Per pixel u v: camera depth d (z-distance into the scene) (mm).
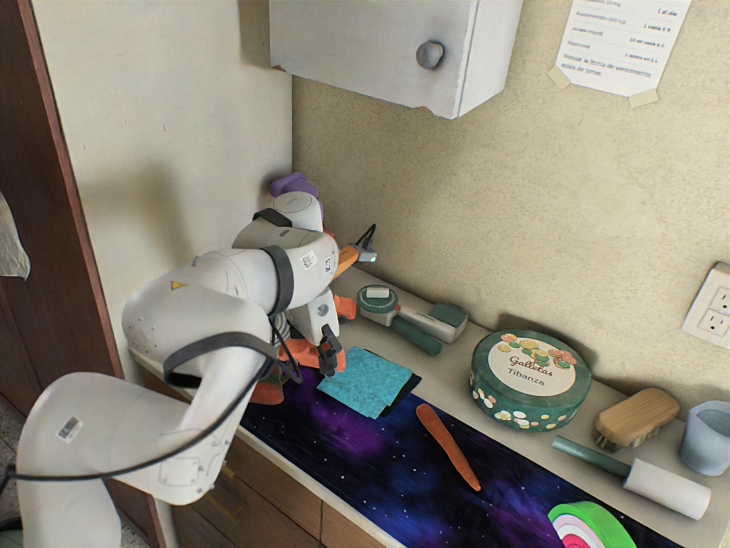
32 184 1094
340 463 1002
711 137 828
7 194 1201
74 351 1391
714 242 888
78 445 547
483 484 964
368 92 975
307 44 1011
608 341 1078
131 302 595
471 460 999
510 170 1047
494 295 1195
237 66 1144
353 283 1367
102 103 968
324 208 1398
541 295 1124
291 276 715
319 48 998
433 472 983
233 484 1232
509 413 1030
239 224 1344
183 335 566
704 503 880
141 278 1193
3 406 2276
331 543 1061
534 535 896
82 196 1014
